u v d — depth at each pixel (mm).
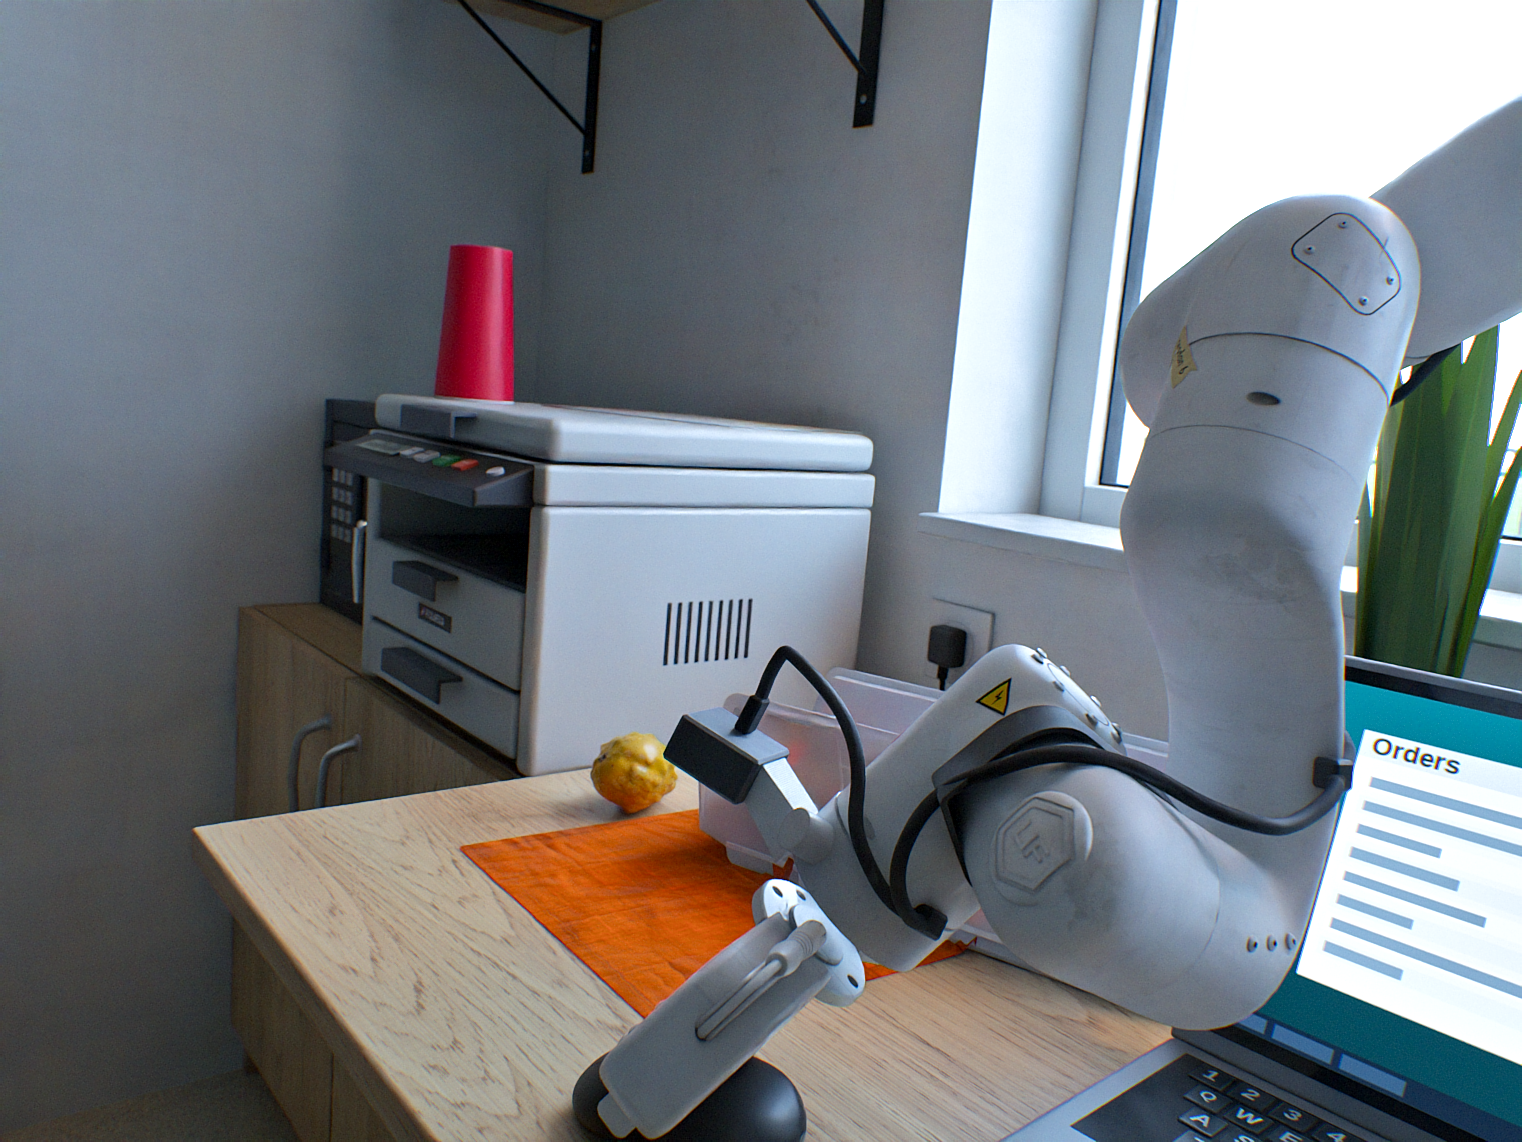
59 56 1470
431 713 1257
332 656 1462
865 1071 620
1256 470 442
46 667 1568
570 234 1844
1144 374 557
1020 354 1304
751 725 546
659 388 1665
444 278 1818
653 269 1670
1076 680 1133
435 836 880
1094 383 1300
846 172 1362
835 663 1269
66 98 1481
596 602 1072
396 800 945
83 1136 1634
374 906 759
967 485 1285
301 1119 1537
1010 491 1331
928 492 1275
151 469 1608
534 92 1859
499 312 1278
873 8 1314
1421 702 613
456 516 1385
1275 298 465
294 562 1747
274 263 1663
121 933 1680
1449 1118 556
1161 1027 692
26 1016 1621
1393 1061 578
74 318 1524
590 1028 639
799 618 1227
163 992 1729
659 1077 446
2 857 1572
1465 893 577
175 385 1610
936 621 1258
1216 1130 565
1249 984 441
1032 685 470
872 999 696
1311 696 471
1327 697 467
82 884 1638
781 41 1445
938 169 1254
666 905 794
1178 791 422
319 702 1443
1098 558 1069
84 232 1516
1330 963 608
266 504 1709
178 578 1652
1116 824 401
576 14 1727
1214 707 502
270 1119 1705
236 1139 1655
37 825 1592
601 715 1095
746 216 1505
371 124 1714
